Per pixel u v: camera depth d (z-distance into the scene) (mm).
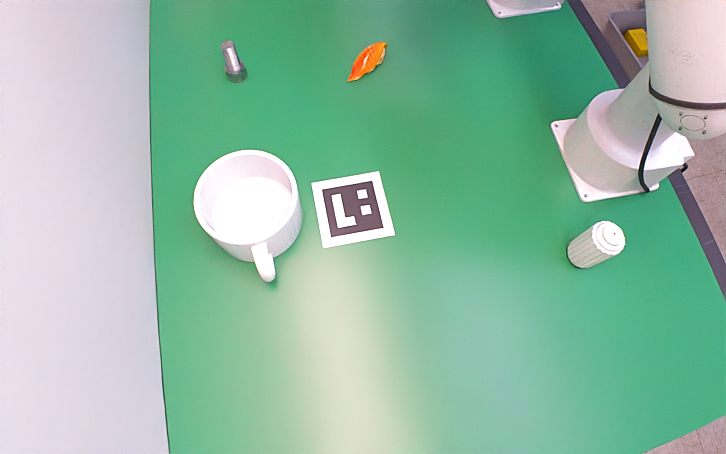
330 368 485
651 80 338
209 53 667
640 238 546
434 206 564
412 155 594
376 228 551
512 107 626
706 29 264
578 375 479
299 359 489
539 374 481
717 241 1315
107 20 511
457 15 699
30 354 267
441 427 460
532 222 555
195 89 639
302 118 618
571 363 485
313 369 484
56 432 272
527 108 626
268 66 656
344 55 664
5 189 275
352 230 550
